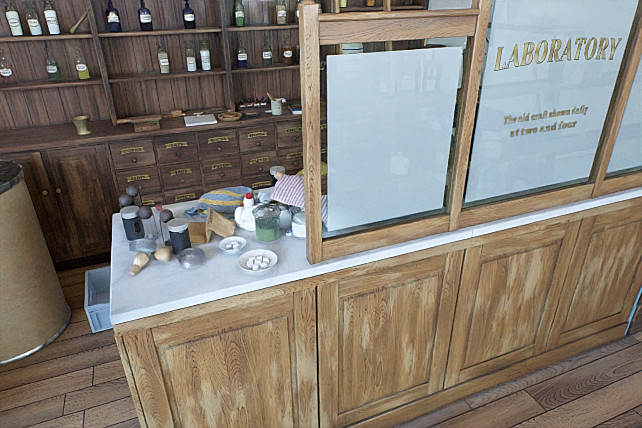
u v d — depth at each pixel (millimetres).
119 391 2101
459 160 1435
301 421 1681
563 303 2030
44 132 2796
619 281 2142
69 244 3118
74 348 2357
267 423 1618
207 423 1505
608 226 1926
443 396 1966
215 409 1492
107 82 2798
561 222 1757
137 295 1262
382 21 1147
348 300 1515
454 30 1237
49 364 2259
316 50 1107
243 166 3150
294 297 1414
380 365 1724
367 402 1802
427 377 1887
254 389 1521
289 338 1493
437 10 1185
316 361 1575
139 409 1383
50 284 2379
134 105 3090
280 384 1559
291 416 1652
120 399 2060
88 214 2887
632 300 2265
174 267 1386
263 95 3403
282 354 1502
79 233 2923
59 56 2807
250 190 1815
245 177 3193
